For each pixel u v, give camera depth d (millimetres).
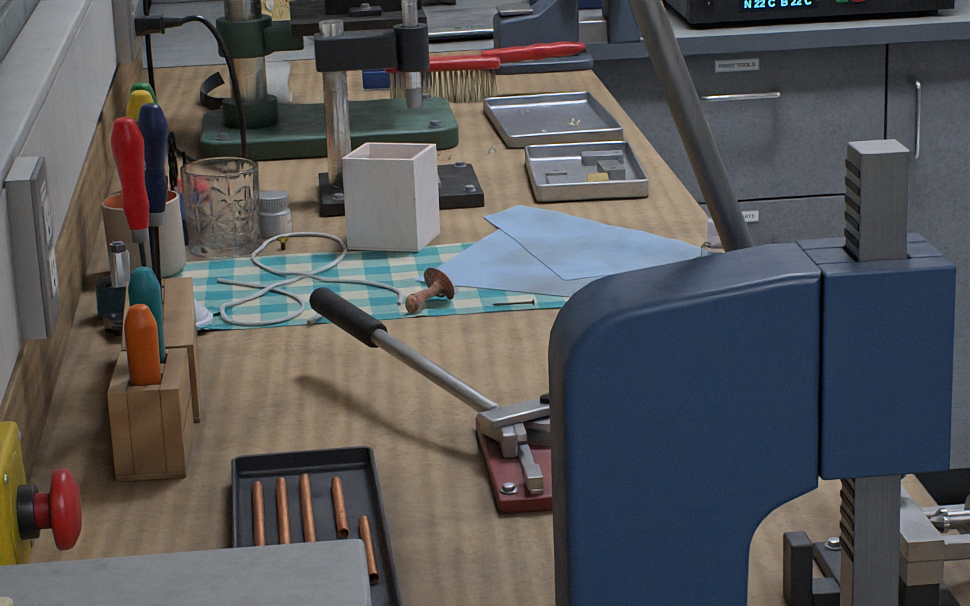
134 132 1693
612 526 1053
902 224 1040
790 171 3471
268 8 3544
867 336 1035
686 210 2344
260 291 2088
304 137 2646
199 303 2078
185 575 420
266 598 408
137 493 1615
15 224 1440
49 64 1794
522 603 1404
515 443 1618
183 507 1585
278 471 1633
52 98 1753
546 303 2032
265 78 2713
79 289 2110
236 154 2641
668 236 2246
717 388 1036
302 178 2555
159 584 416
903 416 1050
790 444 1049
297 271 2142
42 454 1702
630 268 2124
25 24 1999
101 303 2031
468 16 3510
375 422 1742
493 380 1830
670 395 1034
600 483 1045
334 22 2379
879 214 1037
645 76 3397
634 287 1047
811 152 3465
